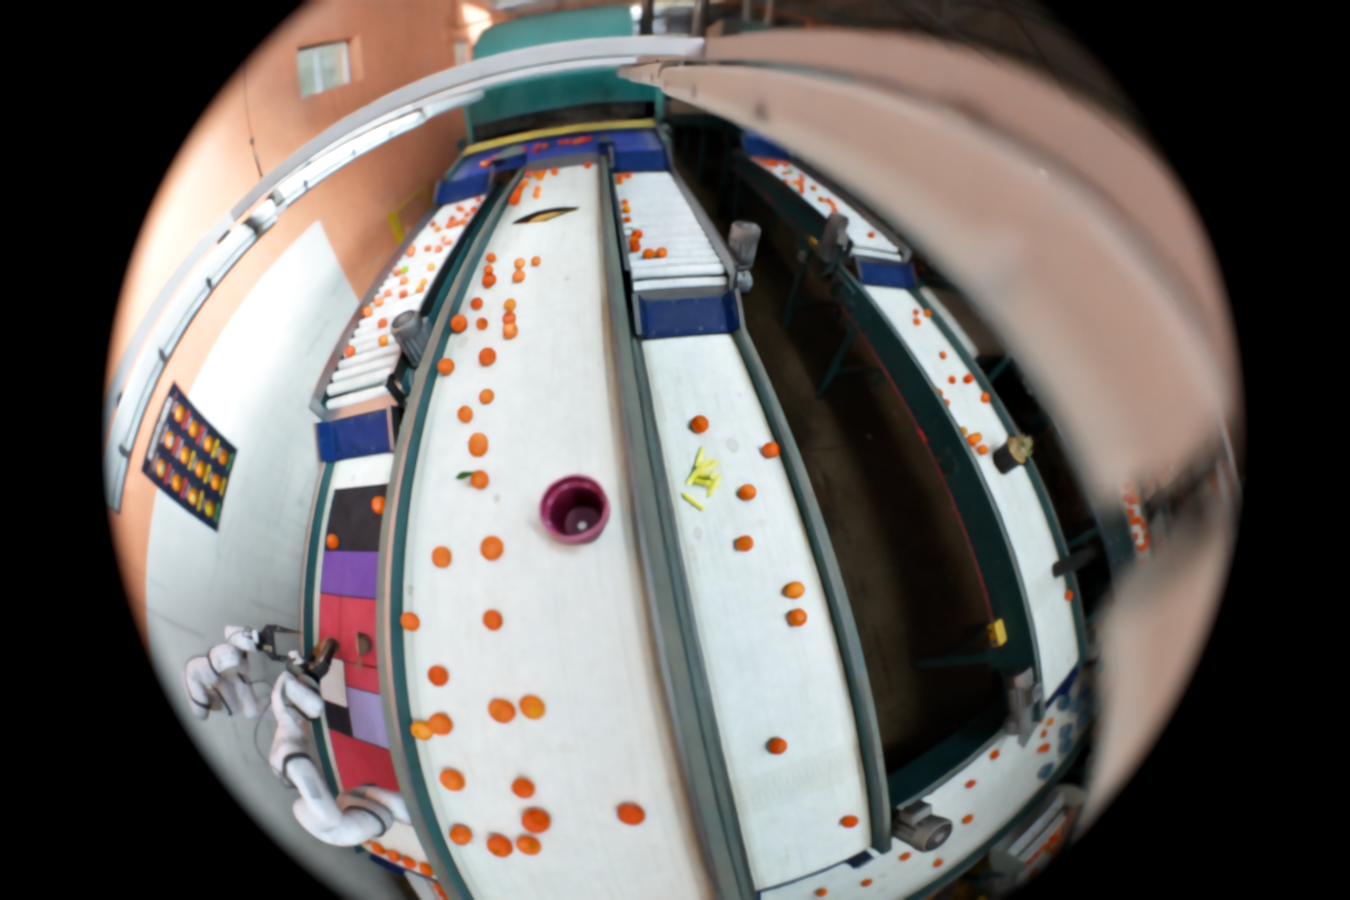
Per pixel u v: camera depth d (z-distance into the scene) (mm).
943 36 2885
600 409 951
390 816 254
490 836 337
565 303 1197
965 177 100
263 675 628
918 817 411
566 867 318
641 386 1296
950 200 115
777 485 1174
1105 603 936
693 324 1505
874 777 589
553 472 844
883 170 156
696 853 370
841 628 880
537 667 600
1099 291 54
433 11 1309
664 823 419
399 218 2691
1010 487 1237
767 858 482
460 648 596
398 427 1128
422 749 437
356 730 557
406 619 574
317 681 445
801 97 195
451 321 1118
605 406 957
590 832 391
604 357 1055
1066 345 79
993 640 954
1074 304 68
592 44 343
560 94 2111
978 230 106
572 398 967
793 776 660
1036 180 65
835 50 152
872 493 2220
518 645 620
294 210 1121
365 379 1111
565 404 955
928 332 1804
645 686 598
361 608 816
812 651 880
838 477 2278
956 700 1387
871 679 1555
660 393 1359
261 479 1113
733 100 306
